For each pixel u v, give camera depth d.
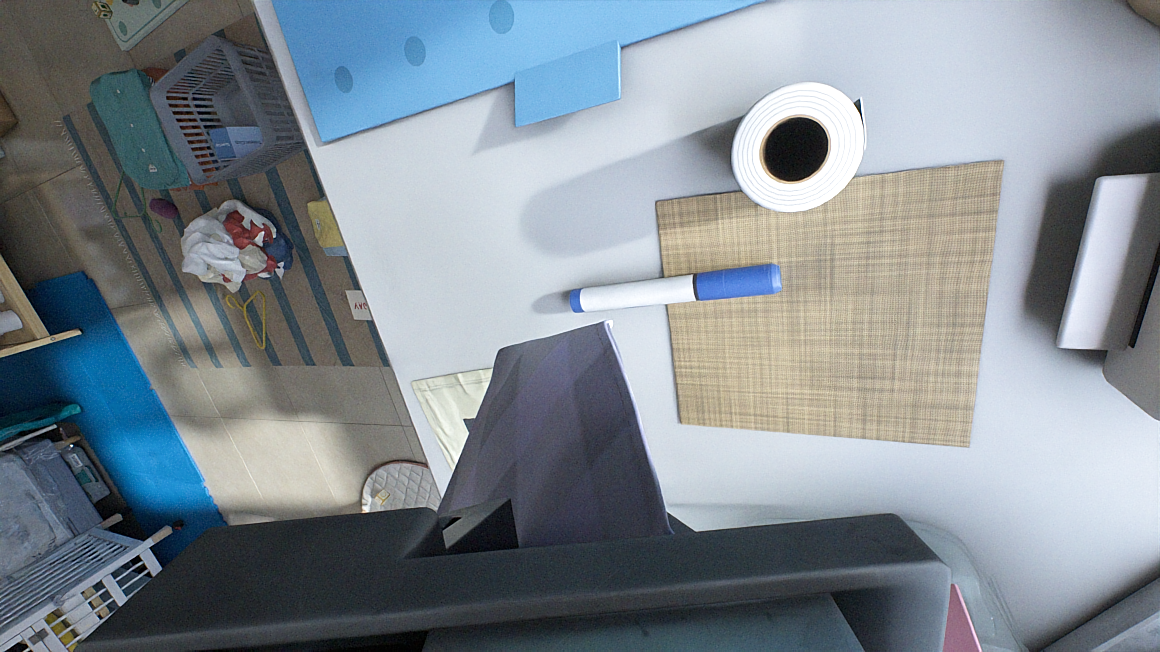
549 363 0.143
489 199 0.331
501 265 0.348
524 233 0.330
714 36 0.243
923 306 0.250
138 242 1.904
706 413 0.325
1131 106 0.196
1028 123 0.210
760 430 0.314
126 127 1.416
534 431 0.129
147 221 1.824
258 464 2.217
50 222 2.137
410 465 1.719
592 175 0.296
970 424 0.262
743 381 0.306
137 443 2.668
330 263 1.511
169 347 2.135
